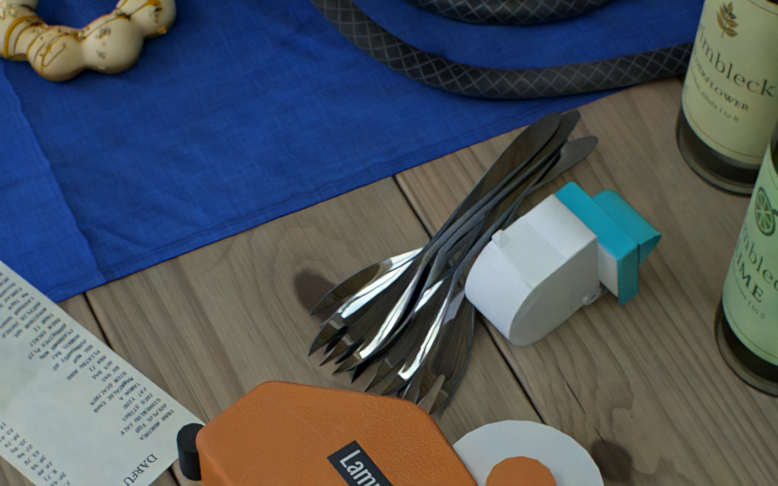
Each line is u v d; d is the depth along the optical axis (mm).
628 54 902
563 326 828
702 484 793
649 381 816
